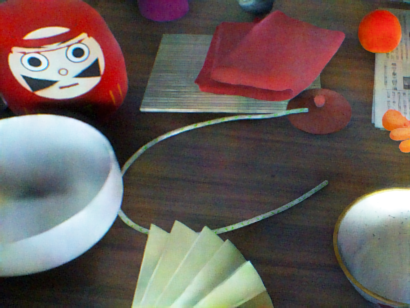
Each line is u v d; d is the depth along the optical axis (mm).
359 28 648
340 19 723
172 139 529
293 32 646
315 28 676
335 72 634
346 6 749
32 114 476
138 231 447
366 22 636
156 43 646
